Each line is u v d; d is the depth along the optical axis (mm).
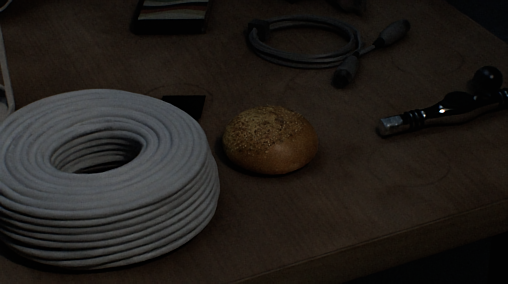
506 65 967
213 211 780
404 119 866
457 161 839
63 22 1091
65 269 748
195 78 976
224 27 1062
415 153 852
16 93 968
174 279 733
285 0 1107
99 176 744
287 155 821
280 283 744
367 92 938
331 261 753
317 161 849
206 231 778
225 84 963
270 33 1046
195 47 1028
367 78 959
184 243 754
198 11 1061
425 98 924
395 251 773
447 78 952
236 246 761
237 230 777
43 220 720
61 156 803
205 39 1042
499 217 798
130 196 721
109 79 982
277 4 1102
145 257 740
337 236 765
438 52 995
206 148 777
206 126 903
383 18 1061
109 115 818
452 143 861
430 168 833
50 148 789
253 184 826
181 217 747
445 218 777
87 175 744
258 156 822
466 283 1950
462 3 2952
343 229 772
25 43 1054
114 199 719
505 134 869
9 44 1054
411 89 939
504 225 805
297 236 767
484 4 2940
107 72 994
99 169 843
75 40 1054
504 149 850
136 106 820
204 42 1036
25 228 729
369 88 944
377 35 1031
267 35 1032
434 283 1954
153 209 728
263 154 821
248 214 793
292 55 980
